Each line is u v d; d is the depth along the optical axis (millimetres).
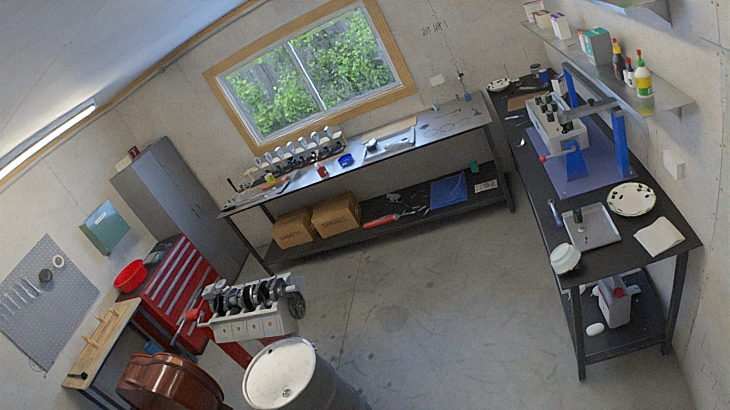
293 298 2213
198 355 3532
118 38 1379
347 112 3542
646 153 1544
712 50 748
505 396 1975
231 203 3761
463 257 3065
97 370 2408
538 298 2407
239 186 3860
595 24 1602
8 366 2052
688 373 1416
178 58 3389
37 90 1147
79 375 2356
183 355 3297
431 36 3038
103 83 2237
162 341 3507
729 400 961
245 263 4618
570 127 1721
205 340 3617
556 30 1863
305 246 3865
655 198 1375
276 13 3073
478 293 2698
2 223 2352
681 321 1479
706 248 1117
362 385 2493
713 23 691
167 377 2233
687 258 1229
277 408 1727
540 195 1831
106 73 1968
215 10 2421
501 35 2935
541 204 1777
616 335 1709
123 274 3371
